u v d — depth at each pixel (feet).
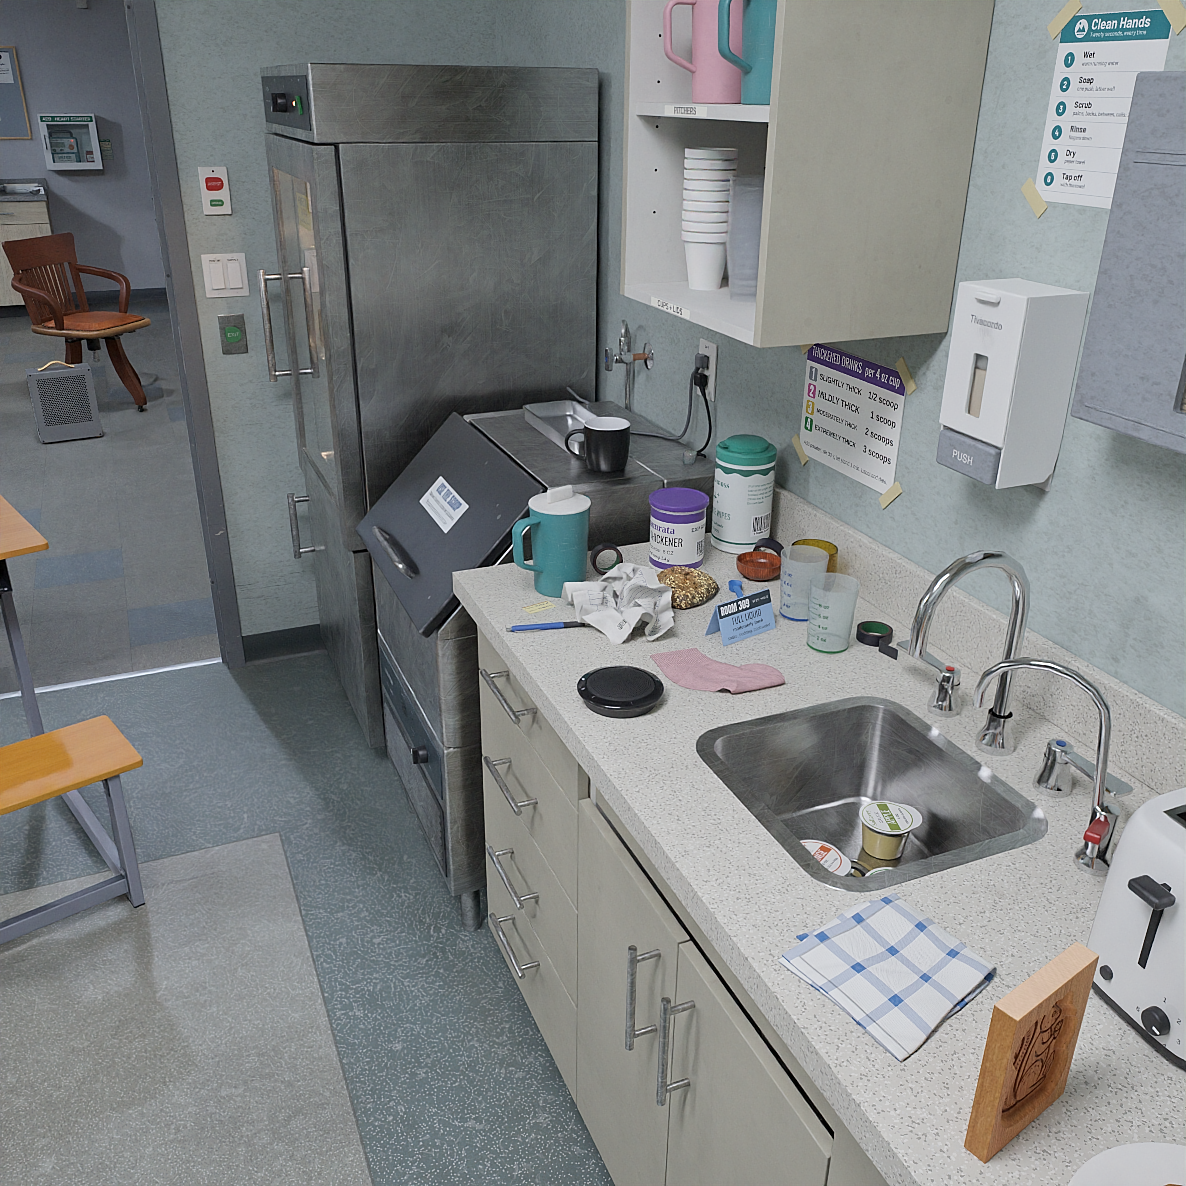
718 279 5.798
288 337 9.856
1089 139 4.260
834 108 4.485
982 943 3.581
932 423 5.360
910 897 3.782
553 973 6.104
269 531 11.015
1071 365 4.480
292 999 7.275
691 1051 4.411
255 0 9.198
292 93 7.845
